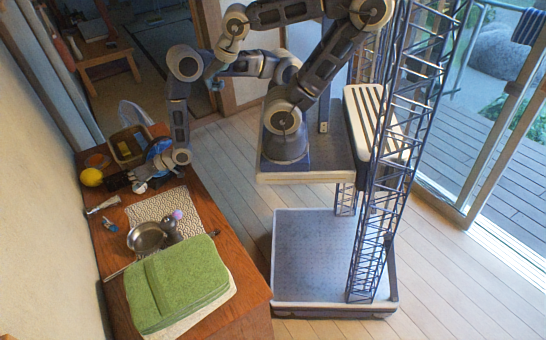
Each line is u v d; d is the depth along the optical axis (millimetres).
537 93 1340
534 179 2226
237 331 967
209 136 2873
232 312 898
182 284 849
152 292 837
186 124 1078
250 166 2544
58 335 595
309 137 1171
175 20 5212
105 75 3846
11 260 554
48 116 1341
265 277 1851
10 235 590
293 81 899
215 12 2459
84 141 2010
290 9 760
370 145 1022
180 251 921
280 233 1847
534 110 1375
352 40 787
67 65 2506
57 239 809
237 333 975
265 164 1030
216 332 869
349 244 1760
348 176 1034
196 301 823
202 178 2487
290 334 1620
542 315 1591
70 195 1117
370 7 724
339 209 1921
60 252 790
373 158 933
